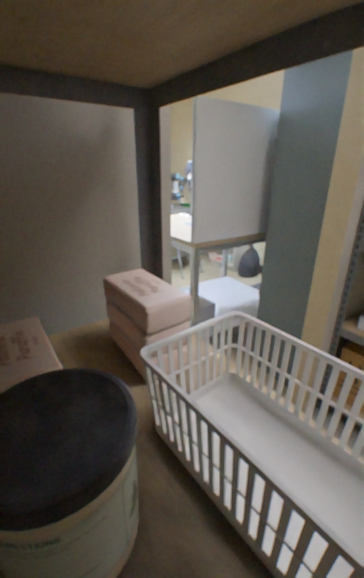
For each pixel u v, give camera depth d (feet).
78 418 0.713
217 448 1.103
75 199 1.878
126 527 0.737
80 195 1.888
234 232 5.696
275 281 5.826
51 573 0.610
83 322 2.188
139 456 1.082
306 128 4.631
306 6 0.824
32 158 1.669
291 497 0.586
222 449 0.760
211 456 0.827
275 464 1.043
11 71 1.349
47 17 0.898
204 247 5.447
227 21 0.925
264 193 5.829
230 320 1.350
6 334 1.345
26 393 0.790
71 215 1.895
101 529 0.639
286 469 1.025
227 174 5.143
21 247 1.781
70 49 1.153
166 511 0.907
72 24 0.948
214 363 1.347
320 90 4.327
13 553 0.575
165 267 2.475
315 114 4.465
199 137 4.589
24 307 1.903
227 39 1.057
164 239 2.380
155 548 0.818
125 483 0.684
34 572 0.602
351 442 4.899
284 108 4.870
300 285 5.357
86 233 1.990
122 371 1.535
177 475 1.015
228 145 4.956
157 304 1.332
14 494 0.545
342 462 1.042
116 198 2.036
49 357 1.184
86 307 2.164
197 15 0.890
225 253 9.710
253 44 1.097
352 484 0.975
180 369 1.214
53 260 1.918
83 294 2.118
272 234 5.642
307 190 4.845
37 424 0.695
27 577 0.613
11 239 1.736
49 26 0.959
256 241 6.228
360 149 3.796
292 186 5.061
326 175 4.528
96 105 1.775
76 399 0.772
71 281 2.034
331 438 1.068
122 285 1.541
